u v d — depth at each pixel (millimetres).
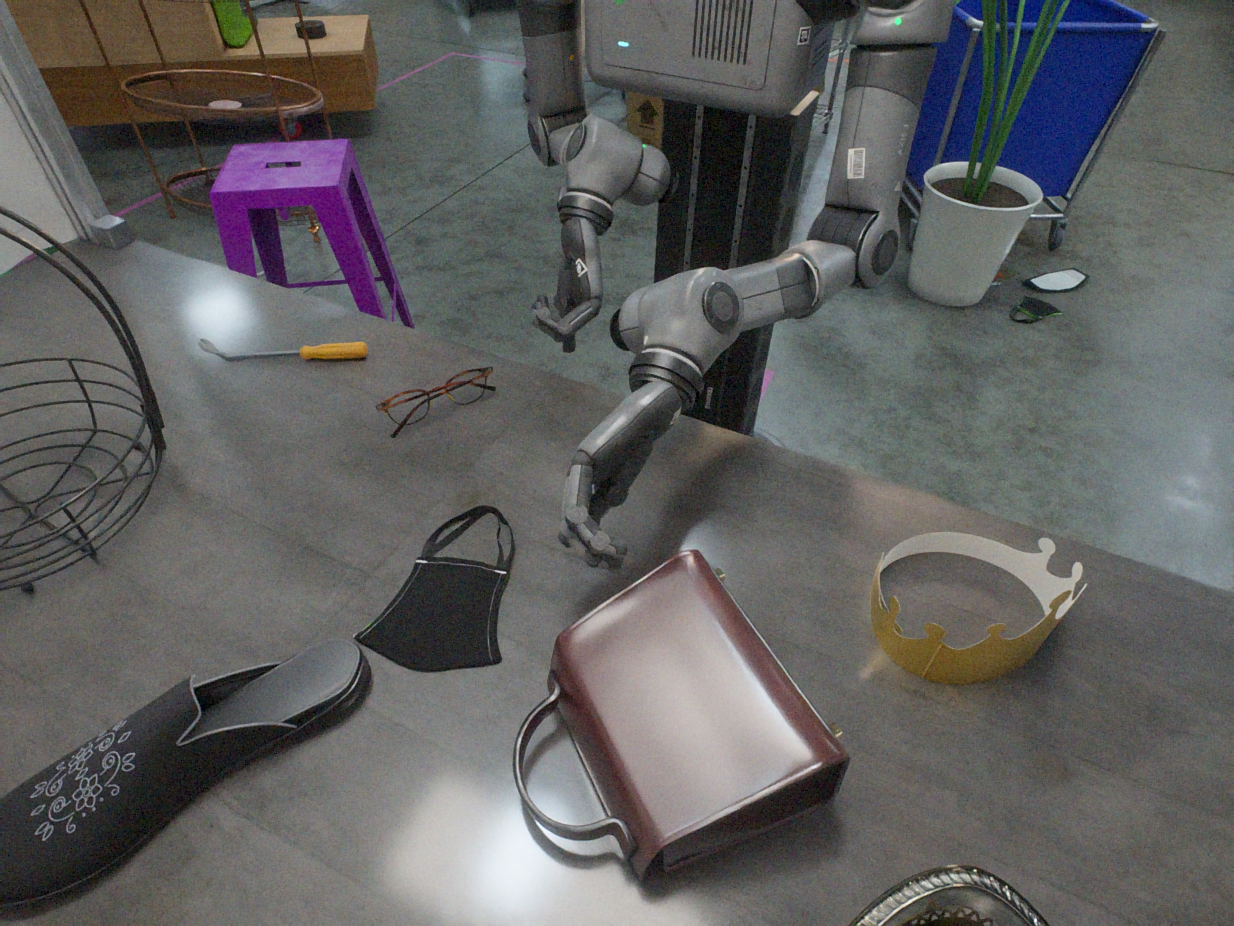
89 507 767
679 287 625
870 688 629
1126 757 588
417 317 2388
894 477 1886
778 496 790
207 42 3079
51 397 895
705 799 486
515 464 821
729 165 1128
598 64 928
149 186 3067
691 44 860
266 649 649
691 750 508
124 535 741
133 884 515
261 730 560
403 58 4360
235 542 736
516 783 533
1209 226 2920
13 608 677
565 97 1079
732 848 536
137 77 2651
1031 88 2367
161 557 721
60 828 499
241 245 1698
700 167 1151
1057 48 2282
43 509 764
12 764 574
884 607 657
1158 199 3092
